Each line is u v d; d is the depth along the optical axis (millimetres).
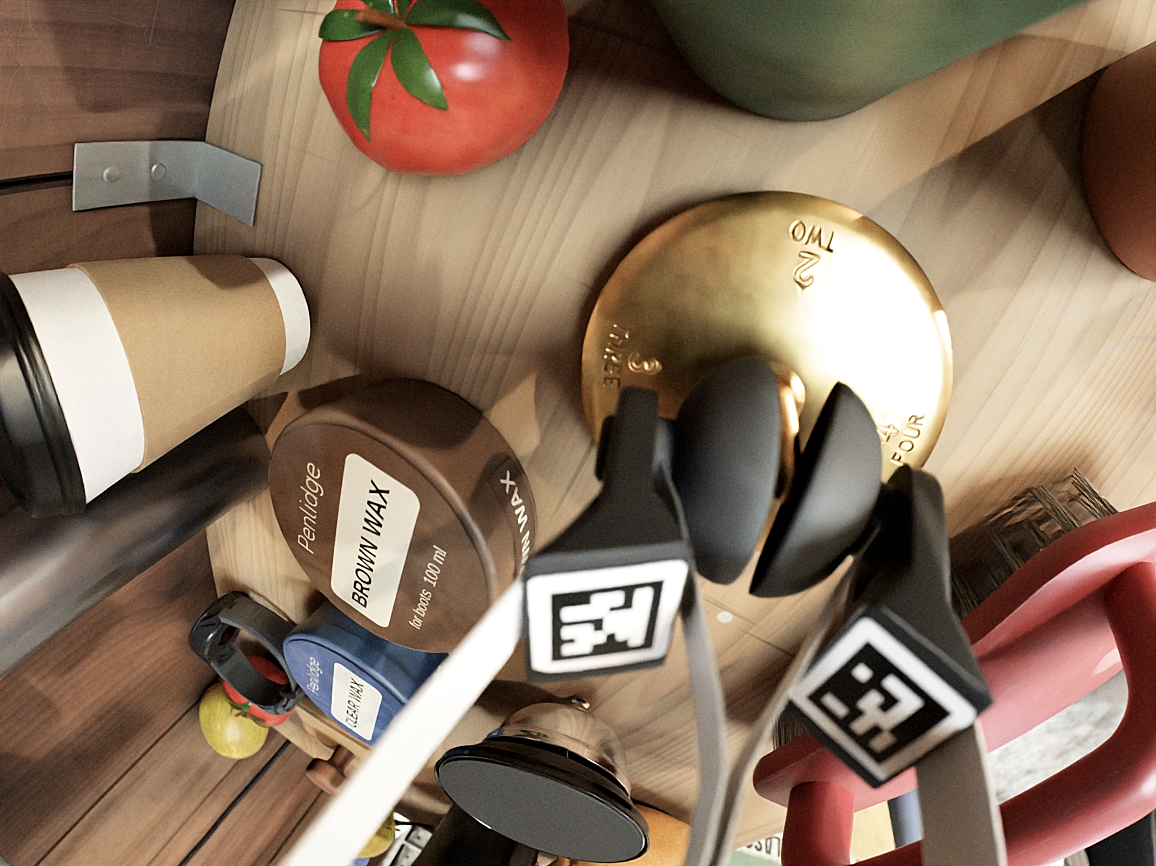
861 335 89
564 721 155
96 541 117
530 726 153
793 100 68
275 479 140
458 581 128
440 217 126
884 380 91
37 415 65
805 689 53
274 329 134
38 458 67
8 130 71
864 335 89
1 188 79
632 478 59
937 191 85
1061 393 88
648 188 107
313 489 135
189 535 159
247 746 304
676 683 170
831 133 88
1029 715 88
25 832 130
